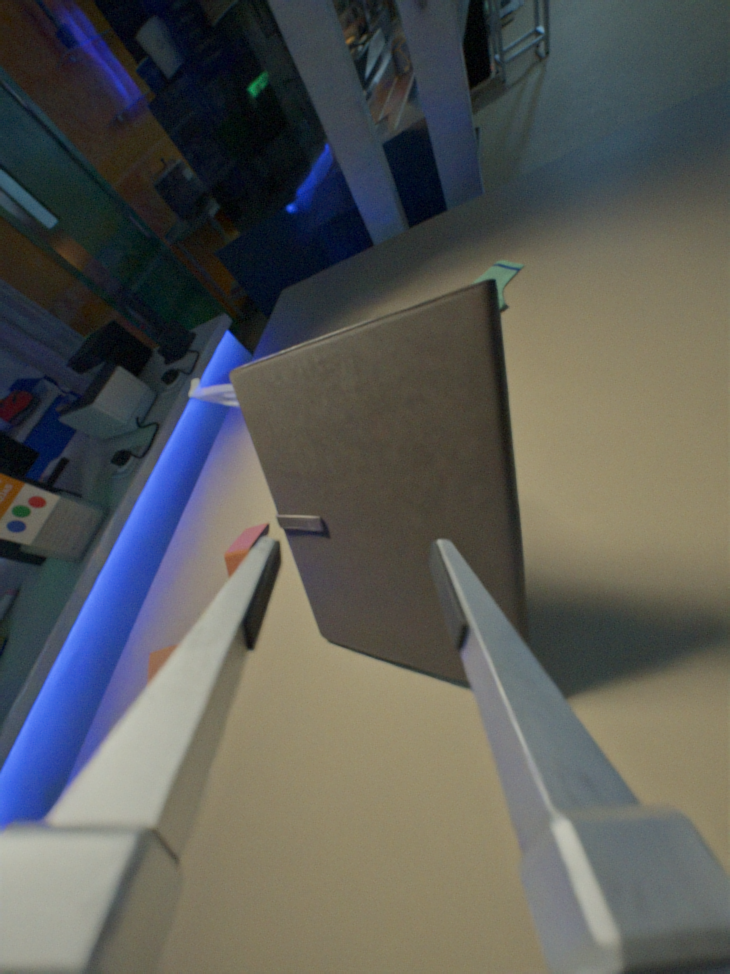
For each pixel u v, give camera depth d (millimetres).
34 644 582
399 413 231
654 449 333
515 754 51
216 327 915
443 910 253
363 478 269
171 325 905
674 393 349
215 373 956
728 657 244
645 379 370
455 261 658
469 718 303
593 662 280
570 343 440
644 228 471
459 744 298
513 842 253
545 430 400
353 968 260
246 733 401
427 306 195
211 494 685
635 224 482
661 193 486
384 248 836
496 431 205
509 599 248
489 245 629
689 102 551
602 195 545
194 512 684
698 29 2013
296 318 890
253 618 72
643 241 461
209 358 886
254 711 410
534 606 320
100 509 715
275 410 289
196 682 56
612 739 253
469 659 72
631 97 2007
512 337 494
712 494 294
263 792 359
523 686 58
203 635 65
